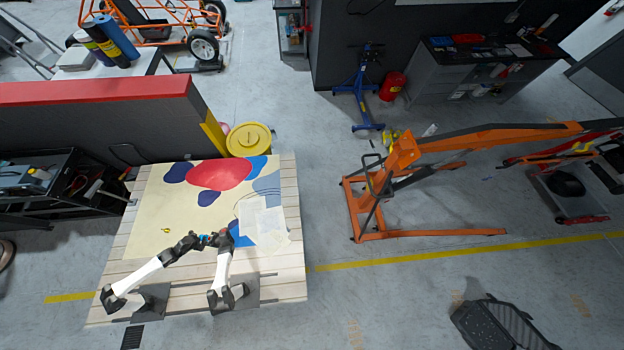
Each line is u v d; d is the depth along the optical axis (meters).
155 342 1.709
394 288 1.936
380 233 2.025
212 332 1.748
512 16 2.478
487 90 3.011
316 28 2.634
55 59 2.667
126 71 1.490
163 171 1.621
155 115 1.533
